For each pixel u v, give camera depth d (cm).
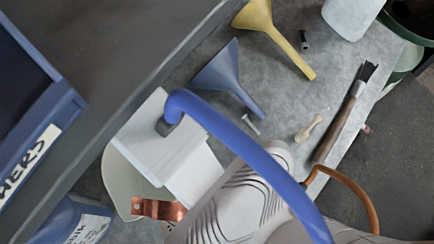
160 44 13.8
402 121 151.5
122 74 13.4
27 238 12.0
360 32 58.4
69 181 12.6
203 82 51.5
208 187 17.2
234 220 15.8
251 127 56.0
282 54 61.1
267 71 59.9
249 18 56.3
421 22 90.2
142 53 13.7
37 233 31.9
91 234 43.8
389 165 144.3
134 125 15.8
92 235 44.6
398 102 154.8
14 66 13.1
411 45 98.9
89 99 13.0
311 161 53.1
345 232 15.1
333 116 57.2
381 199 139.0
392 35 63.2
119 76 13.3
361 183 141.7
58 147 12.3
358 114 57.3
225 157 54.8
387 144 147.7
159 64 13.5
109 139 13.5
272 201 17.1
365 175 142.9
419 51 101.4
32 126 9.8
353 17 55.9
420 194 139.2
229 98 58.1
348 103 56.3
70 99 10.4
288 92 58.6
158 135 16.0
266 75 59.6
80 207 37.9
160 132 15.5
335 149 55.2
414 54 100.1
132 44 13.8
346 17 57.4
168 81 59.1
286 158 17.4
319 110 57.5
